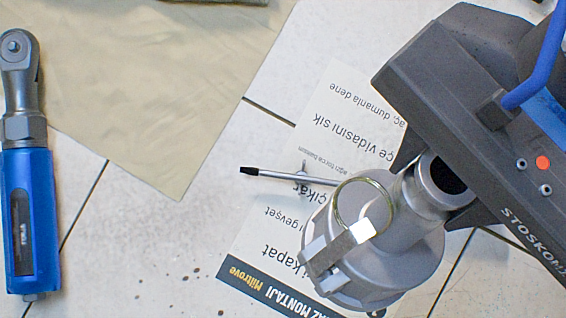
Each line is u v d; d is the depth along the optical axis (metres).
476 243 0.755
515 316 0.753
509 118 0.336
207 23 0.760
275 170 0.756
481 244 0.755
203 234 0.755
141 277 0.753
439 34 0.359
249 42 0.759
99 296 0.753
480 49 0.405
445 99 0.352
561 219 0.349
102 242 0.754
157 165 0.755
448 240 0.755
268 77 0.759
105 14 0.760
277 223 0.755
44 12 0.760
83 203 0.756
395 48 0.760
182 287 0.753
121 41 0.759
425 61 0.354
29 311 0.752
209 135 0.756
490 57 0.403
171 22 0.760
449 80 0.354
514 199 0.350
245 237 0.754
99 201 0.755
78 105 0.757
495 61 0.403
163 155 0.756
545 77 0.310
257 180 0.756
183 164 0.755
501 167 0.349
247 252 0.754
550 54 0.308
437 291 0.753
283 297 0.753
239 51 0.759
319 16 0.761
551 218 0.348
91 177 0.756
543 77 0.310
